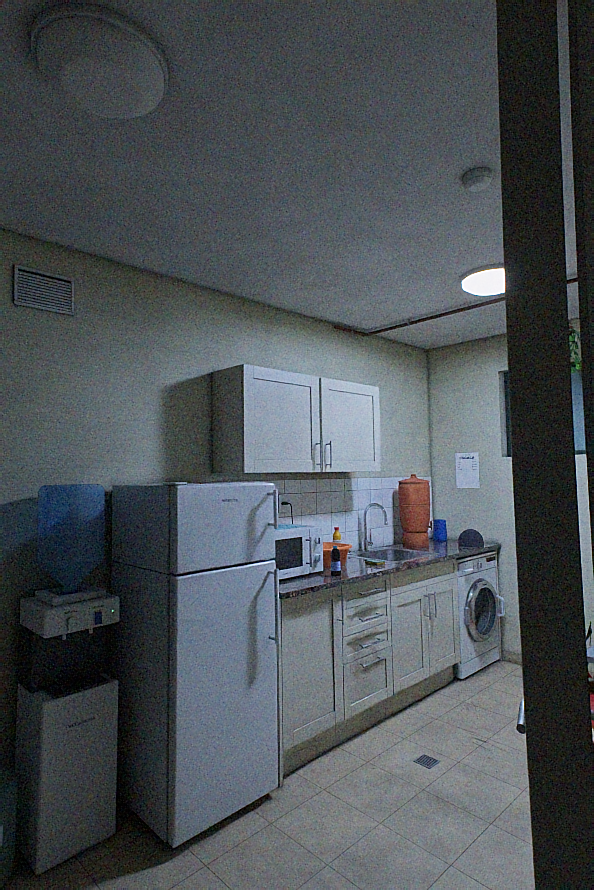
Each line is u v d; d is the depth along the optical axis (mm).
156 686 2201
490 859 2041
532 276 329
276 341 3451
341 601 2829
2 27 1314
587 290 313
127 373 2707
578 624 307
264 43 1363
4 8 1263
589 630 2520
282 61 1421
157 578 2231
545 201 328
